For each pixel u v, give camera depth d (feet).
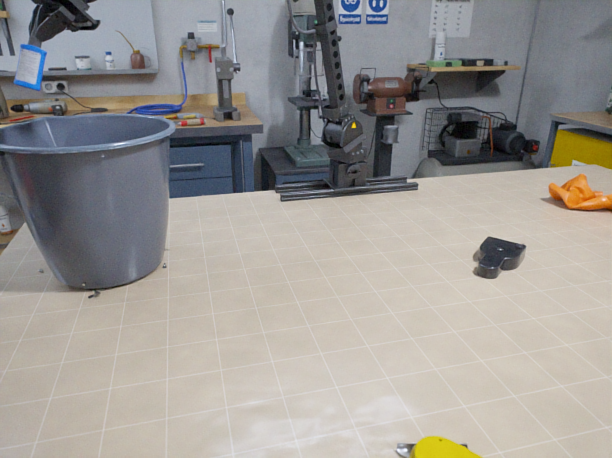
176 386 2.047
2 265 3.091
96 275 2.710
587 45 9.557
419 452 1.546
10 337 2.372
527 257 3.195
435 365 2.174
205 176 7.994
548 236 3.516
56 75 8.760
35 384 2.059
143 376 2.106
